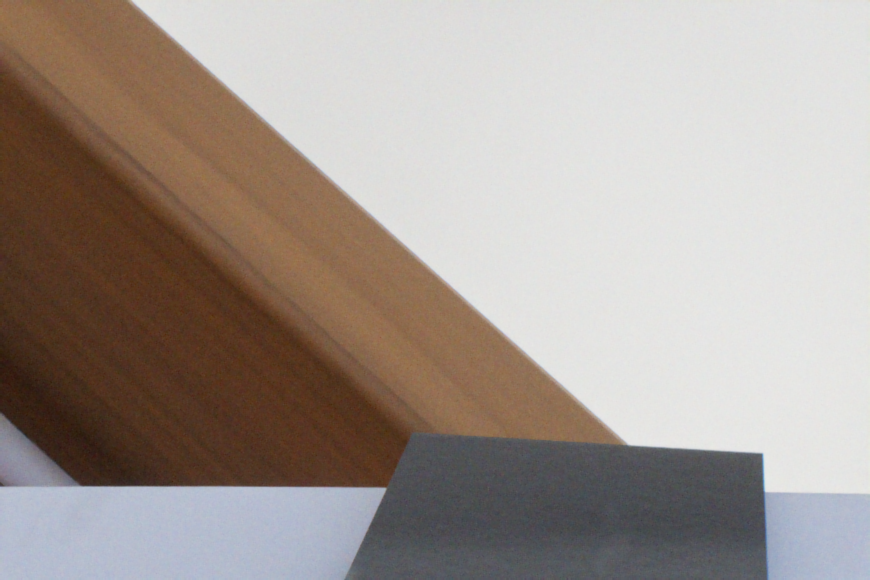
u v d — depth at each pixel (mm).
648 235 316
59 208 195
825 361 303
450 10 307
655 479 69
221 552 67
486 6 303
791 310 302
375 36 320
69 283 203
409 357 186
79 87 187
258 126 191
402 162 341
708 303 316
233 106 191
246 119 191
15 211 200
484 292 352
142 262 192
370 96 332
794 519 68
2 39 187
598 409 352
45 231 199
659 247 316
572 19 295
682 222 309
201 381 199
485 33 308
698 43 284
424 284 189
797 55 274
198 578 65
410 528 65
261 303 185
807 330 302
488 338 189
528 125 317
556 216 328
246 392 195
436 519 66
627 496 67
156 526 69
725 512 66
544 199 327
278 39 332
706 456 71
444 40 313
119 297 198
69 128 187
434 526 65
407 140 337
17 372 221
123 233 191
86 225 194
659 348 332
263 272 185
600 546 63
